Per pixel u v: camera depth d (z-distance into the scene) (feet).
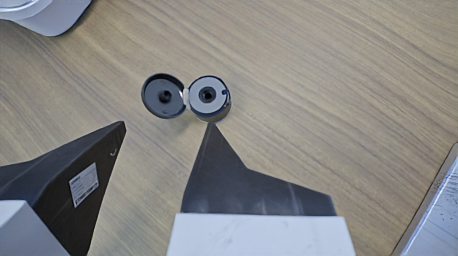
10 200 0.199
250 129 0.635
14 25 0.810
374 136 0.601
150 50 0.721
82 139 0.313
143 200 0.616
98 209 0.309
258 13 0.717
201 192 0.209
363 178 0.580
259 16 0.714
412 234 0.504
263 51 0.686
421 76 0.625
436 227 0.498
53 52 0.759
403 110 0.609
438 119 0.593
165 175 0.627
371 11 0.686
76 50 0.749
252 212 0.193
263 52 0.685
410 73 0.630
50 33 0.737
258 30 0.704
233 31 0.711
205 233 0.171
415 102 0.610
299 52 0.675
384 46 0.656
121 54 0.728
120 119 0.676
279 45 0.686
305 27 0.692
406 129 0.596
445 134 0.582
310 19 0.696
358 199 0.569
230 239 0.167
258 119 0.639
